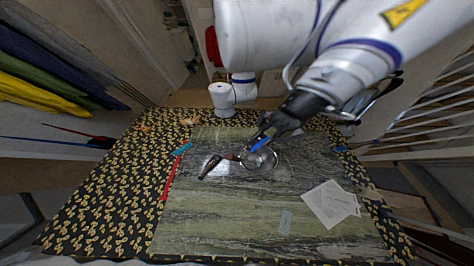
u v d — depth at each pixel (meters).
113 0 1.068
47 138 0.770
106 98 0.804
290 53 0.153
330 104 0.148
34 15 0.480
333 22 0.120
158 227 0.451
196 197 0.516
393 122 0.909
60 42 0.552
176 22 2.307
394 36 0.085
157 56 1.613
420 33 0.081
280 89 1.837
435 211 1.044
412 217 0.712
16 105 0.661
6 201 0.551
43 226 0.574
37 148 0.732
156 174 0.577
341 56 0.106
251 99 0.666
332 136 0.737
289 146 0.686
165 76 1.864
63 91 0.597
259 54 0.144
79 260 0.560
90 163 1.295
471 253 0.533
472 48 0.651
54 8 0.792
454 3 0.070
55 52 0.583
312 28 0.130
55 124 0.803
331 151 0.669
